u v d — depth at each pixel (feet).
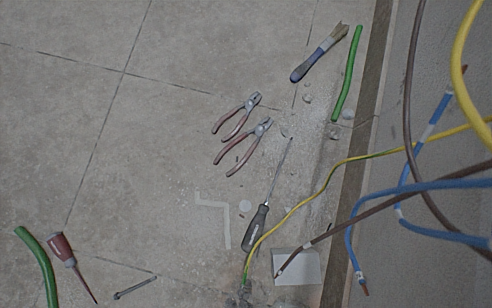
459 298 0.740
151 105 1.918
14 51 2.007
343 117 1.895
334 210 1.766
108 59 1.992
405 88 0.786
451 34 1.082
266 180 1.807
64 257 1.648
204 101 1.923
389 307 1.030
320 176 1.812
